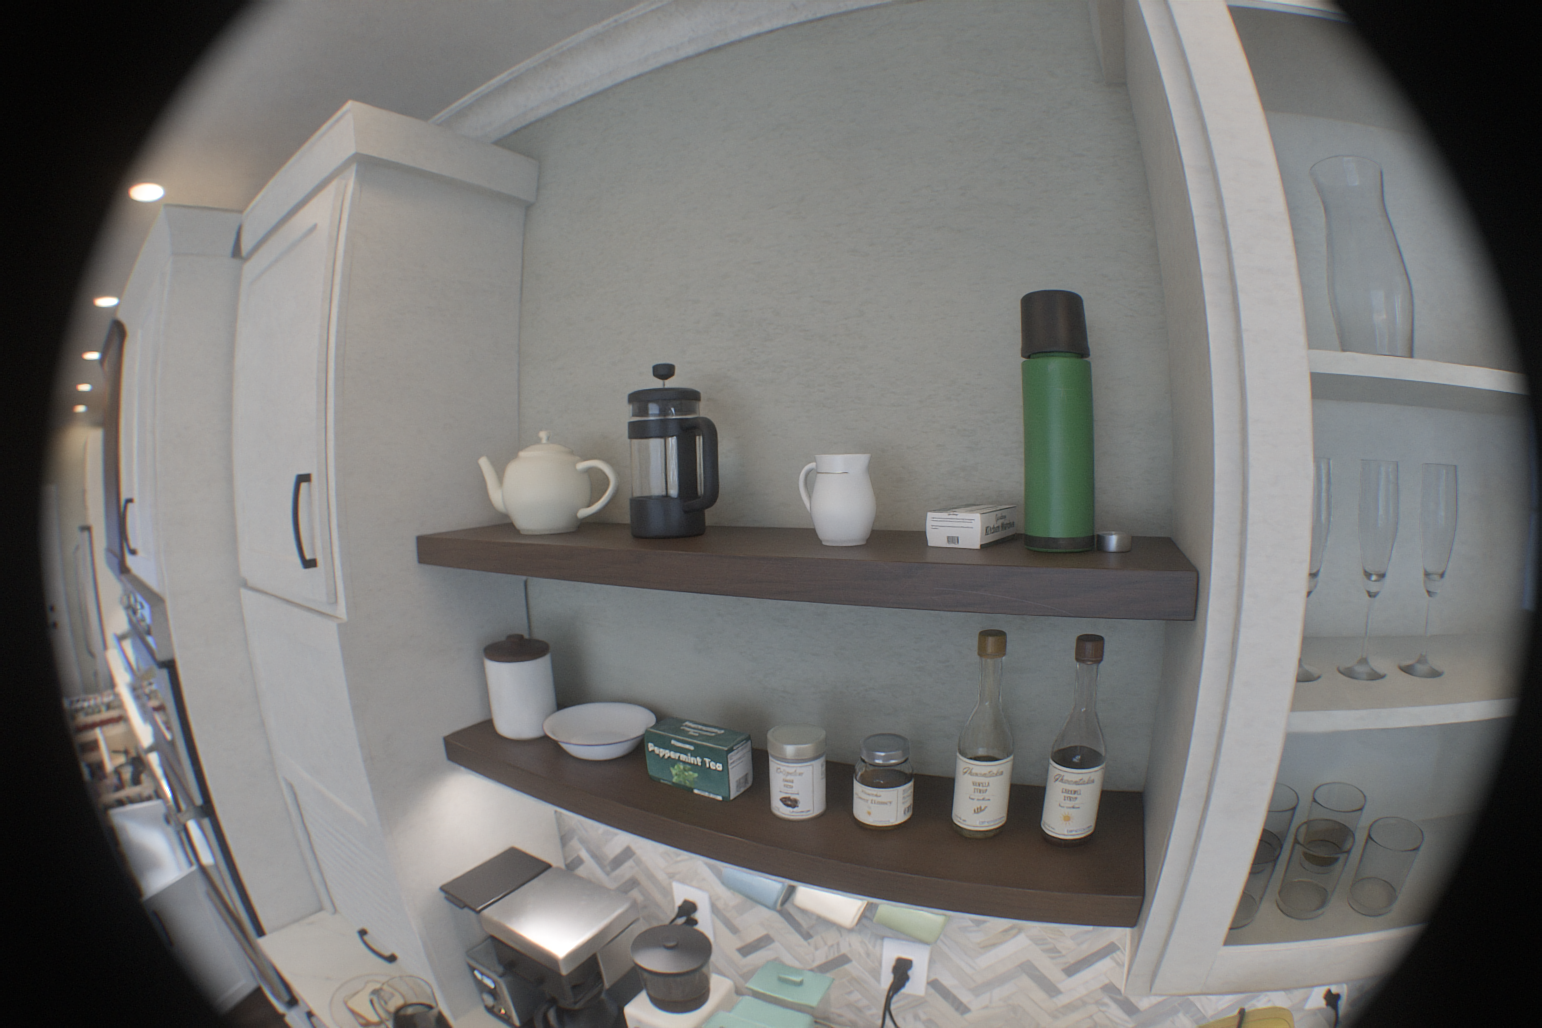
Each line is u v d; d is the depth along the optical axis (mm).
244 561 1033
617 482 955
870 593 646
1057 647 808
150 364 854
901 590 632
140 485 983
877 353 875
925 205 821
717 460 820
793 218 904
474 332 1059
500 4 802
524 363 1158
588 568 799
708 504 825
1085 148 716
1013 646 834
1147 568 535
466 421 1059
